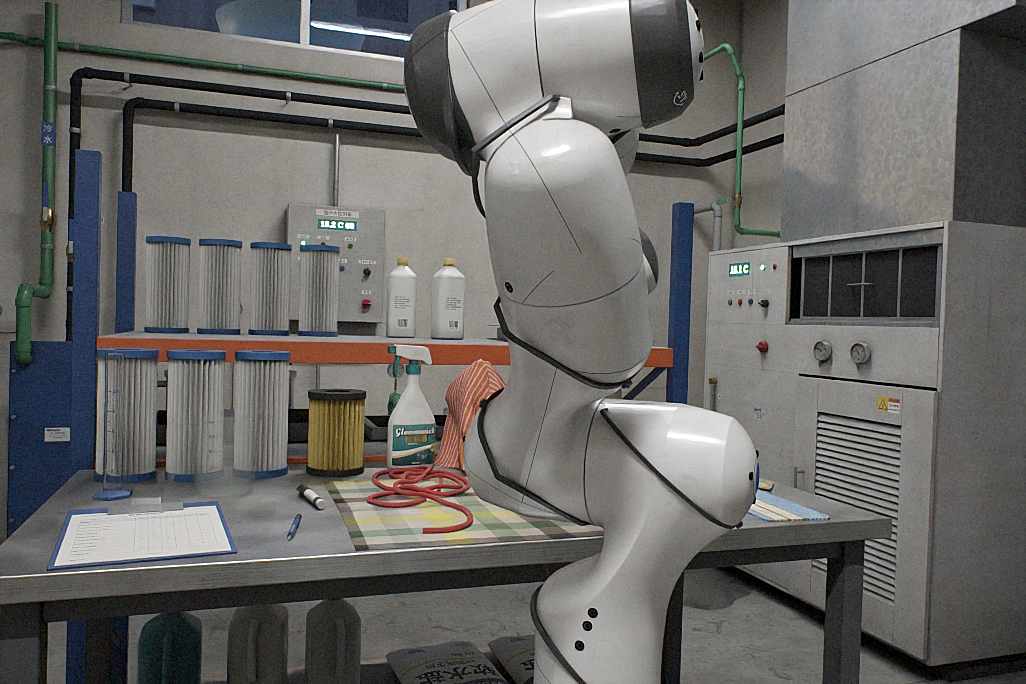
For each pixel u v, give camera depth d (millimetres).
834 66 3194
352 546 1125
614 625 635
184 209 4053
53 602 1008
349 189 4316
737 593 3517
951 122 2659
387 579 1146
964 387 2622
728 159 4695
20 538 1115
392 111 4228
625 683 640
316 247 2153
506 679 2337
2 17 3769
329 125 4176
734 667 2748
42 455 3474
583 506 648
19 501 3451
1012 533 2712
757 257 3532
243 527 1207
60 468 3498
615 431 633
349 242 4158
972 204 2674
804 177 3351
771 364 3423
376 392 4398
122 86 3943
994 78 2688
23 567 991
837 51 3180
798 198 3385
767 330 3454
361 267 4182
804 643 2978
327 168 4275
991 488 2674
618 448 630
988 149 2689
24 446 3451
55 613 1009
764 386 3465
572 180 502
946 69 2682
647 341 589
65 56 3859
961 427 2623
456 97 551
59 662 2629
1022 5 2453
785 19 4659
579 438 645
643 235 928
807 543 1337
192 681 2027
